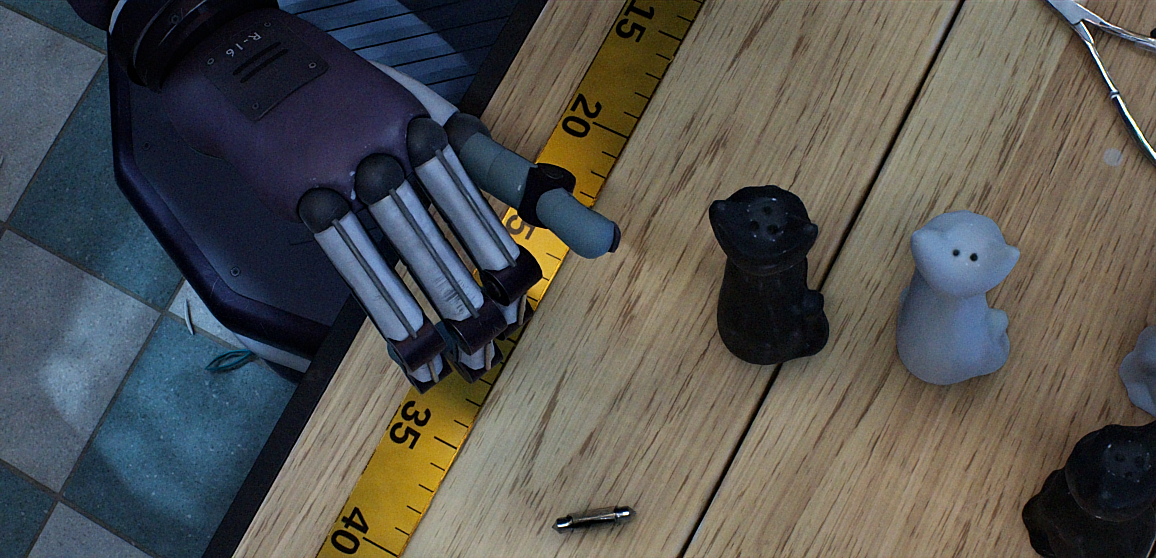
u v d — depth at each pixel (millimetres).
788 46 756
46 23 1770
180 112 618
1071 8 735
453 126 616
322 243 588
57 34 1761
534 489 714
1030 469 683
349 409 737
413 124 593
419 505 717
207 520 1575
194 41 622
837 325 714
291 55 610
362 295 594
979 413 693
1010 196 719
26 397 1642
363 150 584
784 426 704
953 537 680
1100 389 688
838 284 719
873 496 690
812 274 723
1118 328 694
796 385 709
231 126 603
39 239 1692
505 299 608
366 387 739
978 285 610
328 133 587
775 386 710
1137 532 626
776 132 745
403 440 727
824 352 711
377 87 599
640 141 753
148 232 1674
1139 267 701
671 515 701
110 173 1701
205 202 1389
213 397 1610
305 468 732
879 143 736
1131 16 734
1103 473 573
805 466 698
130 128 1422
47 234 1692
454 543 712
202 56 620
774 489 697
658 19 768
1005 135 727
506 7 1398
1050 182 718
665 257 735
